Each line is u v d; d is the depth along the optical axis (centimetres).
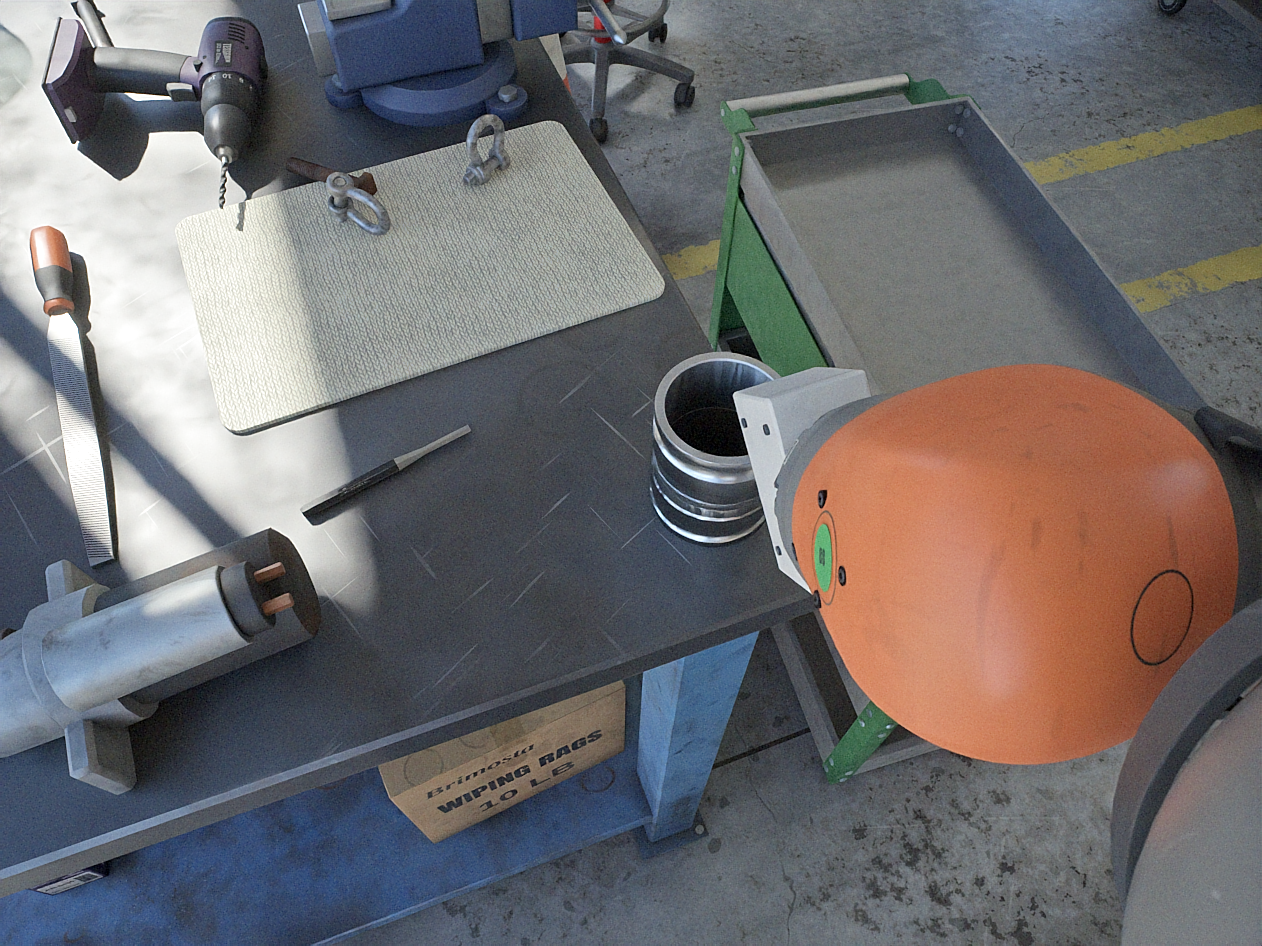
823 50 260.8
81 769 49.0
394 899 118.7
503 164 82.6
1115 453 23.6
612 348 72.8
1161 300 208.3
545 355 72.3
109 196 82.0
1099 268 103.2
